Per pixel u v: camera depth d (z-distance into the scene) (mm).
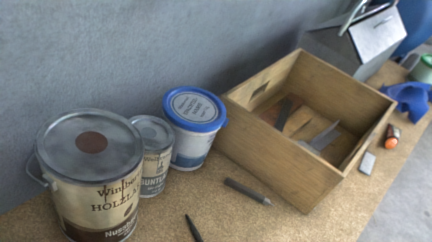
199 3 561
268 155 580
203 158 600
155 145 468
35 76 412
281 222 580
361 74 849
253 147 594
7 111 416
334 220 608
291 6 849
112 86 535
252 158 612
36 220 490
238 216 570
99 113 409
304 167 541
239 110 566
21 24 355
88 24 419
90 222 410
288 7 839
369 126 748
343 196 654
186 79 699
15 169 497
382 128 842
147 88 614
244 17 708
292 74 802
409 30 1126
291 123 733
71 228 438
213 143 663
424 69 987
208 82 787
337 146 743
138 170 380
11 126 437
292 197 599
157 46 553
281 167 576
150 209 543
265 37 857
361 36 771
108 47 471
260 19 768
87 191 350
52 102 462
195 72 708
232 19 676
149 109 668
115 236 465
